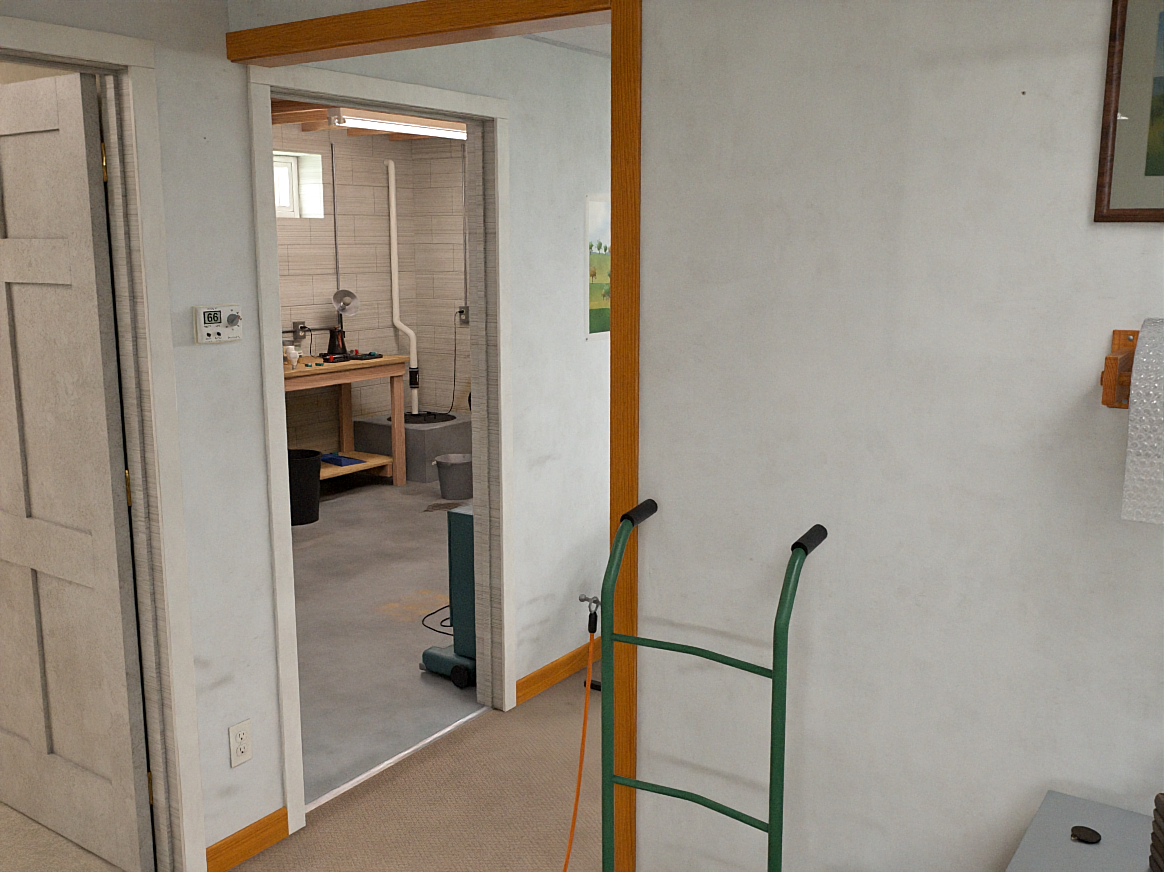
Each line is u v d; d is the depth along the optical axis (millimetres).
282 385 2919
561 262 3943
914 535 1901
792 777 2104
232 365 2796
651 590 2226
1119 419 1692
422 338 8297
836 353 1934
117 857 2918
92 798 2950
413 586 5305
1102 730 1772
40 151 2681
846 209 1887
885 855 2018
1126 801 1766
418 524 6460
